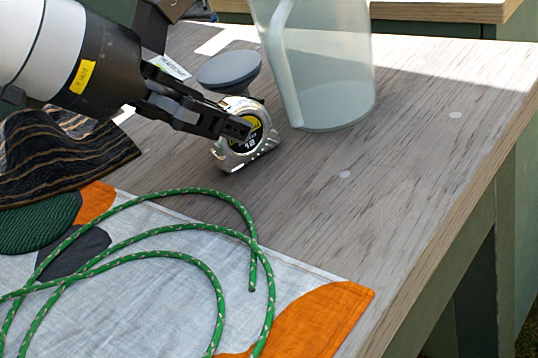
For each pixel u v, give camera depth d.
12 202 0.548
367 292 0.362
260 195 0.474
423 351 1.264
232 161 0.499
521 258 1.050
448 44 0.600
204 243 0.442
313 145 0.514
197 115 0.404
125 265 0.445
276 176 0.490
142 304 0.406
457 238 0.524
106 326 0.398
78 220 0.513
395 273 0.369
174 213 0.483
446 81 0.542
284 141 0.532
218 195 0.482
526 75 0.515
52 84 0.367
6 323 0.421
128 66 0.389
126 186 0.540
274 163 0.507
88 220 0.509
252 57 0.560
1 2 0.332
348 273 0.380
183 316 0.386
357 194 0.442
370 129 0.511
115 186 0.545
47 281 0.455
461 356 0.820
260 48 0.724
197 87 0.678
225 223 0.456
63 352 0.389
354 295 0.362
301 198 0.456
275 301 0.375
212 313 0.381
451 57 0.577
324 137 0.520
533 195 1.017
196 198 0.495
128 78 0.390
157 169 0.551
